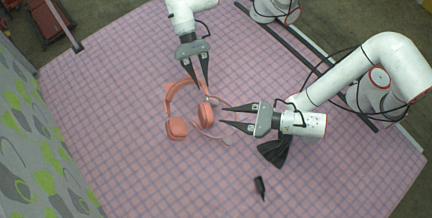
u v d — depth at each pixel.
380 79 1.025
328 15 2.727
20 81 1.025
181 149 1.146
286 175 1.093
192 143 1.158
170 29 1.440
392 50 0.657
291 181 1.082
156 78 1.302
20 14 2.815
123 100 1.250
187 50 0.930
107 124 1.196
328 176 1.087
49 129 1.047
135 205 1.039
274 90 1.271
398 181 1.063
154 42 1.401
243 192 1.065
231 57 1.355
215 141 1.162
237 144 1.156
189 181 1.086
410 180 1.062
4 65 0.921
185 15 0.877
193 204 1.044
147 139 1.165
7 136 0.632
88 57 1.365
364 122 1.193
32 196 0.570
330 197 1.047
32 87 1.160
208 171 1.104
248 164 1.116
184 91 1.269
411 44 0.639
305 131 0.812
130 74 1.313
